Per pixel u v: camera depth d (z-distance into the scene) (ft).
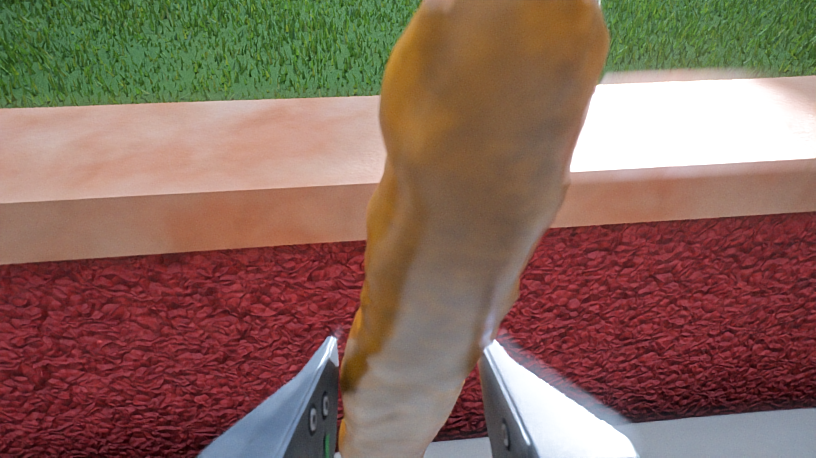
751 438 1.521
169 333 1.295
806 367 1.628
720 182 1.194
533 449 0.419
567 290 1.366
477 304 0.450
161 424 1.453
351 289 1.288
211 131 1.280
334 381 0.618
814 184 1.225
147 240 1.111
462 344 0.506
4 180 1.099
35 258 1.104
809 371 1.639
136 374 1.351
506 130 0.316
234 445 0.444
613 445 0.412
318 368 0.567
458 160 0.331
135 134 1.265
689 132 1.285
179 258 1.189
